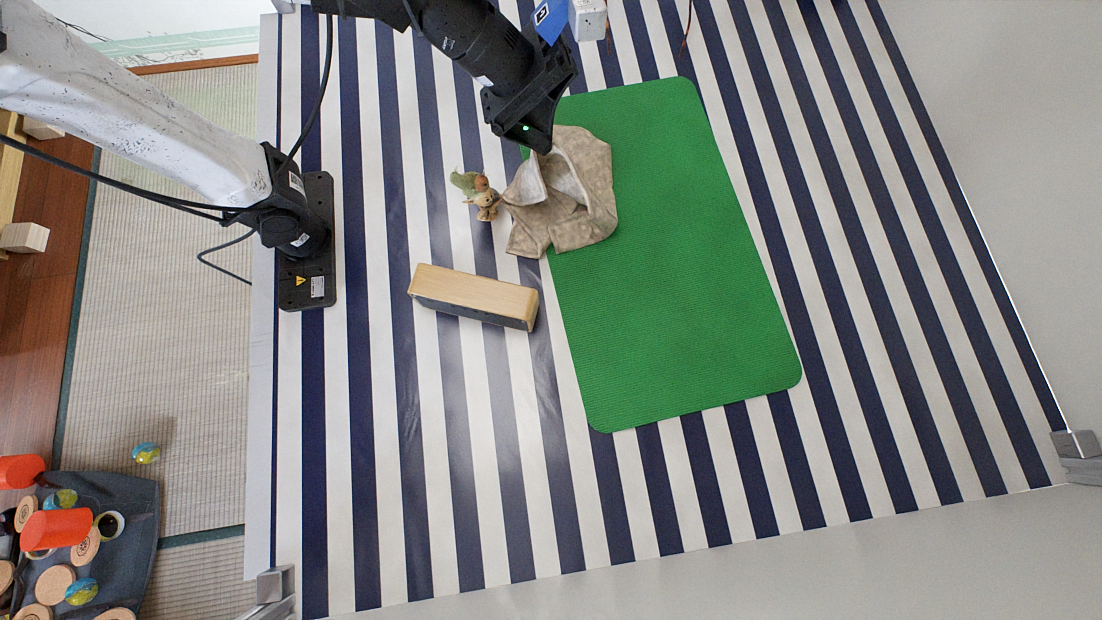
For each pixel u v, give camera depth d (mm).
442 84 665
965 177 626
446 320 568
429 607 458
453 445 527
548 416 538
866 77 684
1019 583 320
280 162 471
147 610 1263
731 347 561
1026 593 306
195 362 1453
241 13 1596
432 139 640
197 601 1271
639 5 714
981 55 582
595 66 680
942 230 616
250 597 1276
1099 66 470
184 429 1396
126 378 1435
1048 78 515
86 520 1229
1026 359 569
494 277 585
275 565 490
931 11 640
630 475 522
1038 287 556
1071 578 316
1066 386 541
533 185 521
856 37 705
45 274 1523
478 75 385
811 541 472
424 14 329
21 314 1484
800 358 564
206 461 1372
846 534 476
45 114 302
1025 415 550
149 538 1289
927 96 664
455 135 642
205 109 1713
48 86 284
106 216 1586
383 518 505
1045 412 551
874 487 524
